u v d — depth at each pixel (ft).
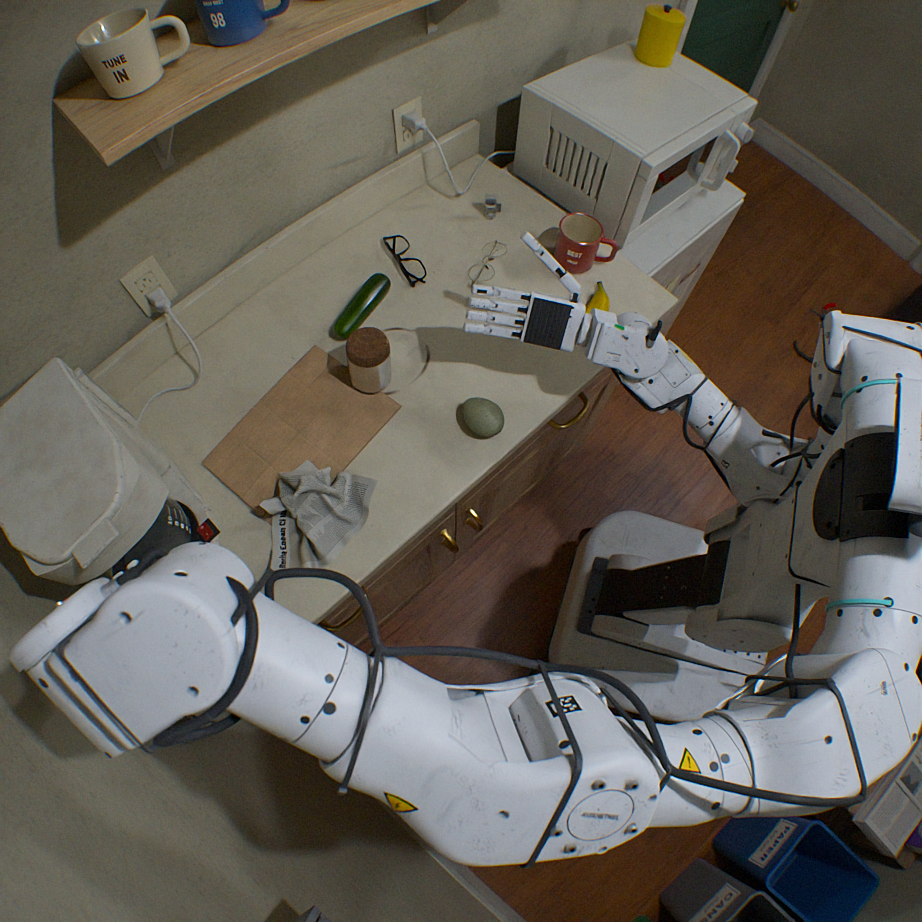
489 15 2.973
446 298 3.428
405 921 2.884
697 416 2.709
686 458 6.264
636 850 4.818
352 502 2.968
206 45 1.764
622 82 3.348
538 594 5.729
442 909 3.499
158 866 1.652
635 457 6.258
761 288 7.170
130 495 1.951
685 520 6.011
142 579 0.879
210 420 3.130
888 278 7.397
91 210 2.253
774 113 7.705
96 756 1.879
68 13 1.461
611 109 3.220
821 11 5.739
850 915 3.424
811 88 6.854
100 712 0.872
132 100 1.644
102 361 2.995
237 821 2.425
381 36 2.628
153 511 2.136
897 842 3.331
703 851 4.788
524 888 4.697
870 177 7.153
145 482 2.026
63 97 1.693
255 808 2.699
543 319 2.662
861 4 5.185
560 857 1.048
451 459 3.064
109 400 2.351
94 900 1.245
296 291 3.444
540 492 6.105
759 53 6.013
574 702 1.249
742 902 3.572
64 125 1.832
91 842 1.458
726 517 2.898
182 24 1.529
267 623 1.031
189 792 2.280
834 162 7.494
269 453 3.048
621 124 3.164
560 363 3.278
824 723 1.160
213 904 1.716
